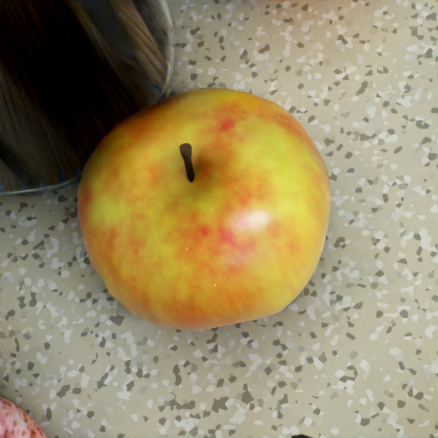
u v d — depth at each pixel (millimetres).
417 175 373
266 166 321
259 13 409
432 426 342
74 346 376
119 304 379
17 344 381
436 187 370
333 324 360
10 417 346
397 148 378
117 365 371
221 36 408
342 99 389
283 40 402
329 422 349
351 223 372
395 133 380
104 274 335
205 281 320
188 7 416
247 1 412
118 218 324
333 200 376
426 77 385
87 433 364
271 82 397
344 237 370
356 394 351
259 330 365
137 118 339
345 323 360
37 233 395
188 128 327
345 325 360
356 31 398
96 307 380
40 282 388
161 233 318
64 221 394
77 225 393
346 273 366
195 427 358
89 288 383
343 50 396
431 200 369
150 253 320
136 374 368
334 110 388
